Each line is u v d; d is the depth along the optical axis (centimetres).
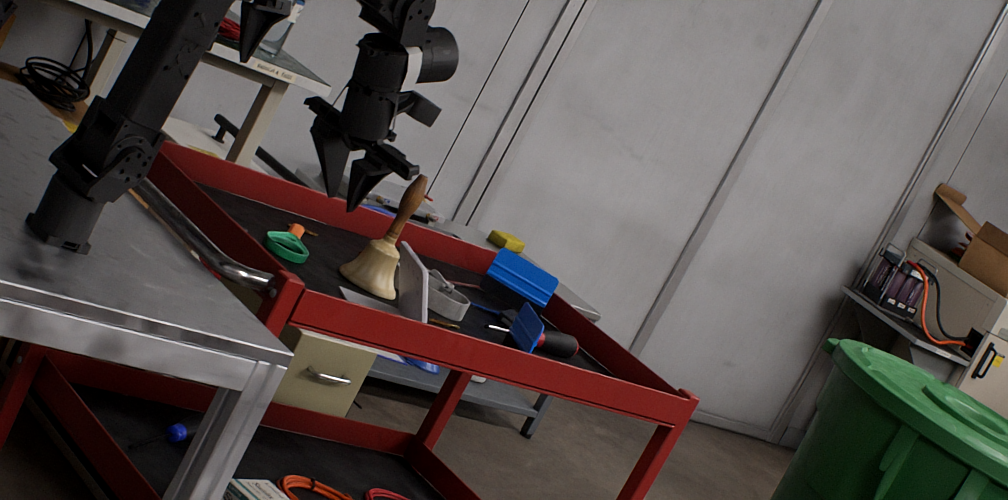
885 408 368.1
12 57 448.2
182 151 243.1
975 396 677.3
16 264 172.1
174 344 181.6
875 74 643.0
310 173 508.5
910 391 382.3
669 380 657.5
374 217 267.9
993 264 672.4
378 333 217.4
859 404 376.2
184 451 249.1
